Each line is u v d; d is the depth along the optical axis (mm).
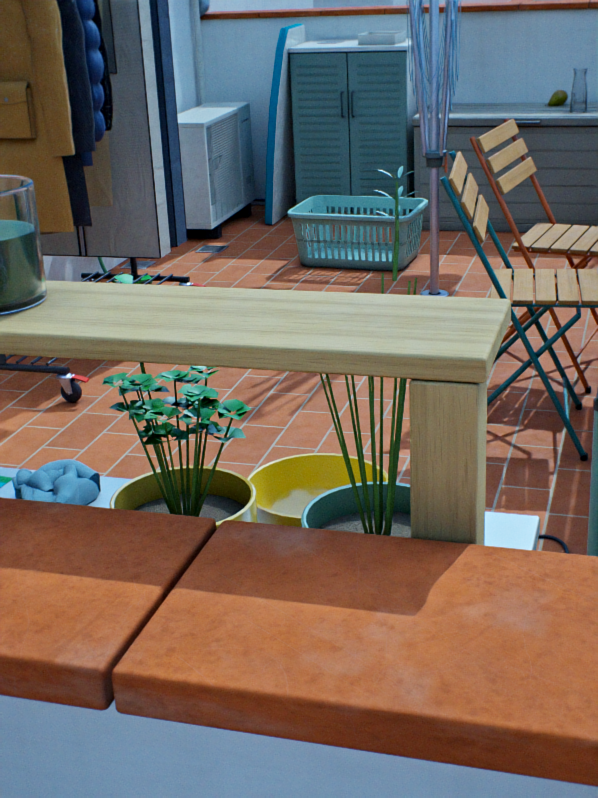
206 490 1043
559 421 3589
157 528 813
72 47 3640
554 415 3634
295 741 662
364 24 6145
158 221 4341
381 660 654
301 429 3625
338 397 3859
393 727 613
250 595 724
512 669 640
